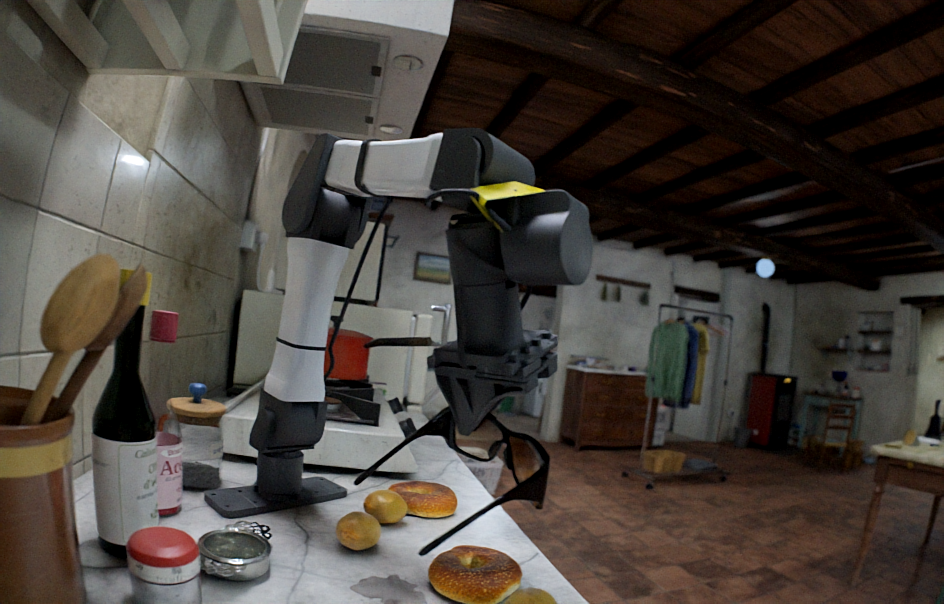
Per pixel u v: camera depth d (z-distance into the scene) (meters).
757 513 2.971
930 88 1.303
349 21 0.734
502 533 0.579
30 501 0.199
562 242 0.340
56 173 0.374
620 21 1.699
